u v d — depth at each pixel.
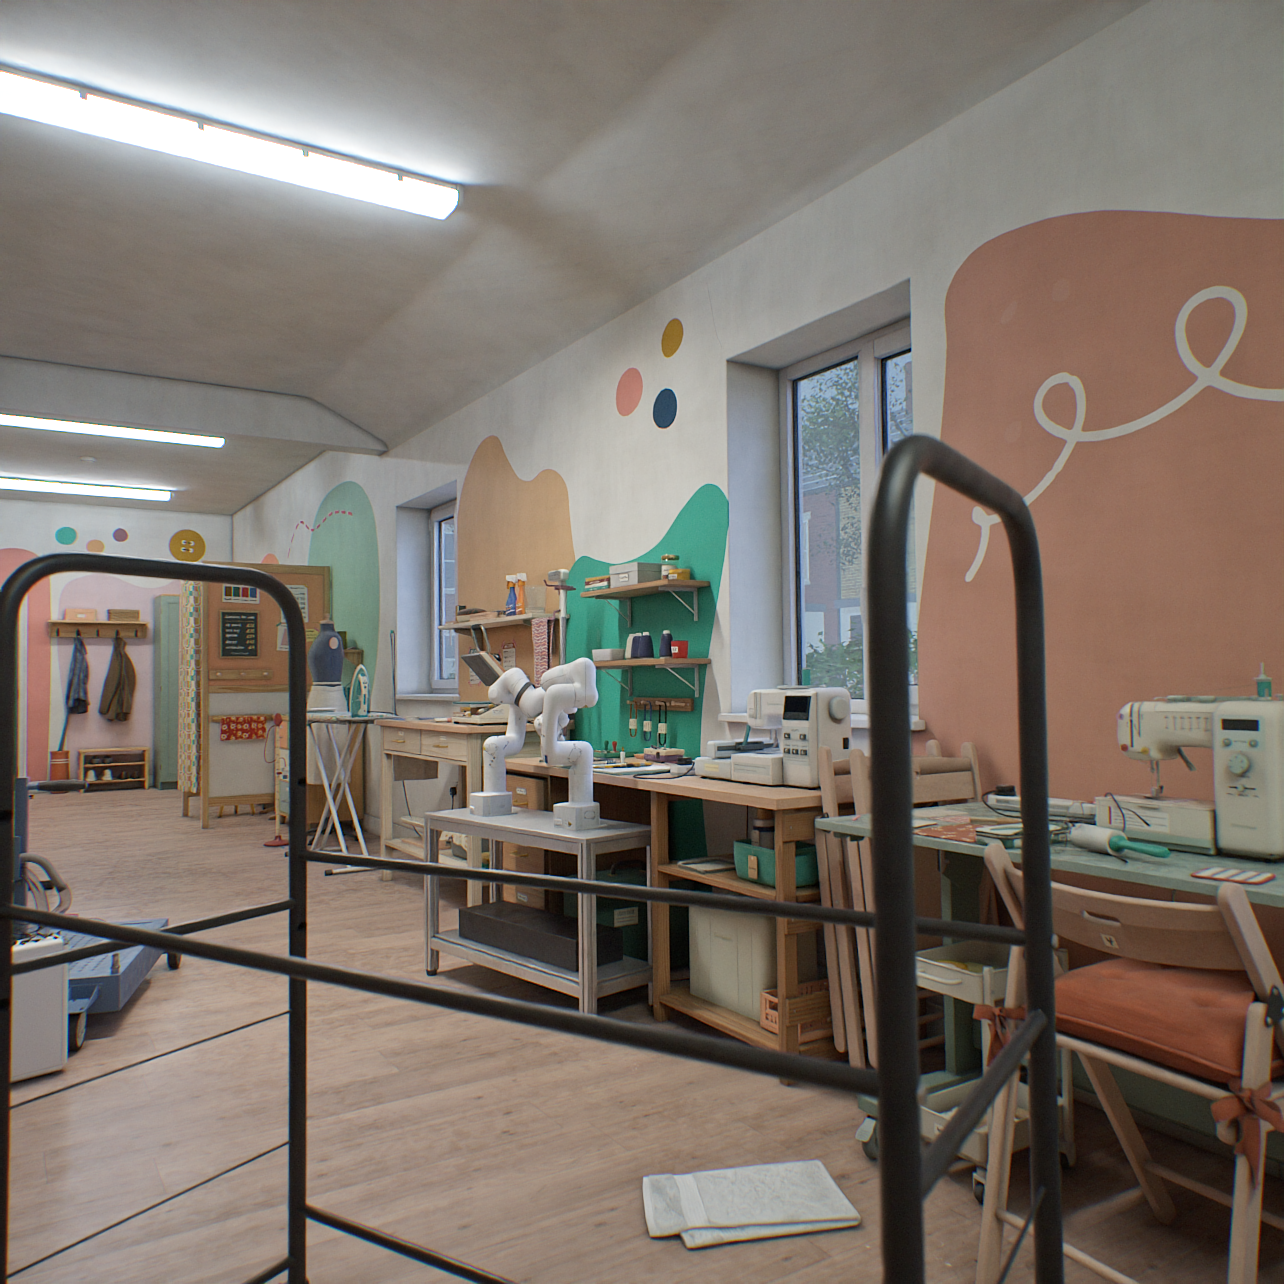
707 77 3.270
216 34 3.094
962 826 2.339
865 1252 1.967
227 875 5.919
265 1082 2.839
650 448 4.393
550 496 5.170
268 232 4.434
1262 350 2.295
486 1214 2.122
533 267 4.587
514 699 3.837
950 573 3.023
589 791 3.441
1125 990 1.743
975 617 2.946
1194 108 2.430
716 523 3.992
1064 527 2.706
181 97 3.420
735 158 3.542
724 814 3.938
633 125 3.576
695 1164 2.325
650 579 4.188
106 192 4.069
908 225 3.172
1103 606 2.611
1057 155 2.735
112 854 6.724
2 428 7.744
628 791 4.105
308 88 3.372
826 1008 2.824
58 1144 2.483
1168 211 2.479
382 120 3.565
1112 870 1.838
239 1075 2.893
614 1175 2.279
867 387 3.637
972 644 2.954
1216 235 2.383
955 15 2.781
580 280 4.545
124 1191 2.247
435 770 5.947
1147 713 2.082
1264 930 2.284
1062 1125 2.283
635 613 4.487
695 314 4.120
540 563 5.260
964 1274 1.894
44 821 8.435
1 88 3.236
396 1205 2.164
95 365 6.246
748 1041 2.897
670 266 4.217
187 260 4.719
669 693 4.260
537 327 5.046
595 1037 0.853
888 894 0.718
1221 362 2.370
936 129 3.082
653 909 3.311
